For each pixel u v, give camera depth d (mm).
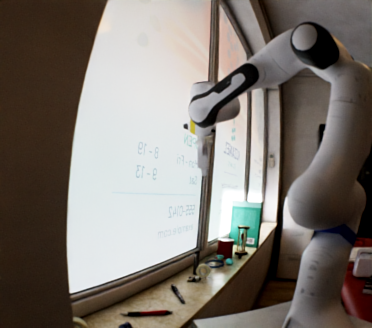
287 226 2834
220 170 1494
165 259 941
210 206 1276
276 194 2976
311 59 421
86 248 577
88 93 565
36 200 255
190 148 1107
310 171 409
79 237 557
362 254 1014
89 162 587
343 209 377
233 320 568
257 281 2018
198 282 884
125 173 717
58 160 286
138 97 752
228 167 1643
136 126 754
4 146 213
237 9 1600
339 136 398
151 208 846
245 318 577
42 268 256
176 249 1022
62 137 289
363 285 863
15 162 227
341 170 379
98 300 567
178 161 1010
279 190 3221
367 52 2508
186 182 1083
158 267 863
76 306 495
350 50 2640
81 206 566
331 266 393
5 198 215
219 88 656
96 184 612
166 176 930
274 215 2960
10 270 211
